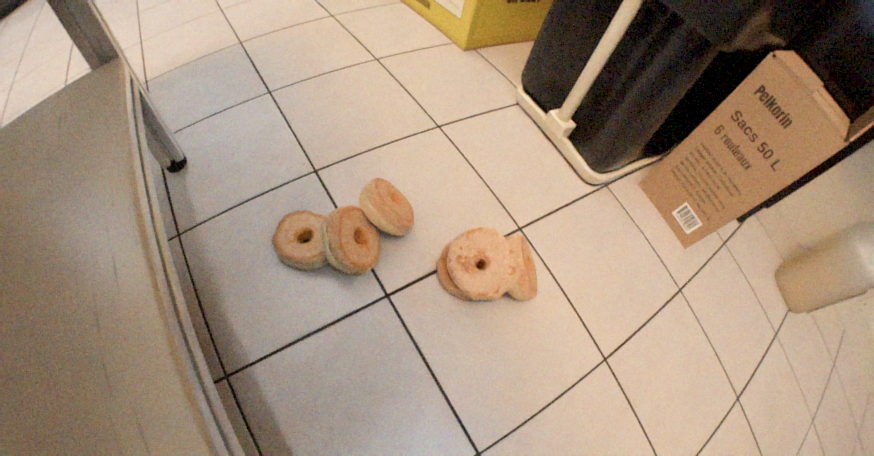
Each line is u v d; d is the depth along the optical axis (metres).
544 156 0.564
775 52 0.233
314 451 0.387
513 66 0.657
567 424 0.412
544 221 0.515
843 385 0.448
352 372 0.422
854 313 0.466
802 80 0.219
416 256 0.479
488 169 0.542
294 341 0.432
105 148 0.243
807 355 0.469
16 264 0.202
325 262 0.448
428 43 0.664
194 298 0.441
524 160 0.556
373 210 0.420
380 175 0.523
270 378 0.413
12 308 0.190
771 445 0.402
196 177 0.508
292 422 0.397
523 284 0.401
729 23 0.202
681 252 0.520
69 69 0.628
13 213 0.218
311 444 0.390
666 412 0.421
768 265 0.538
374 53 0.638
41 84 0.611
